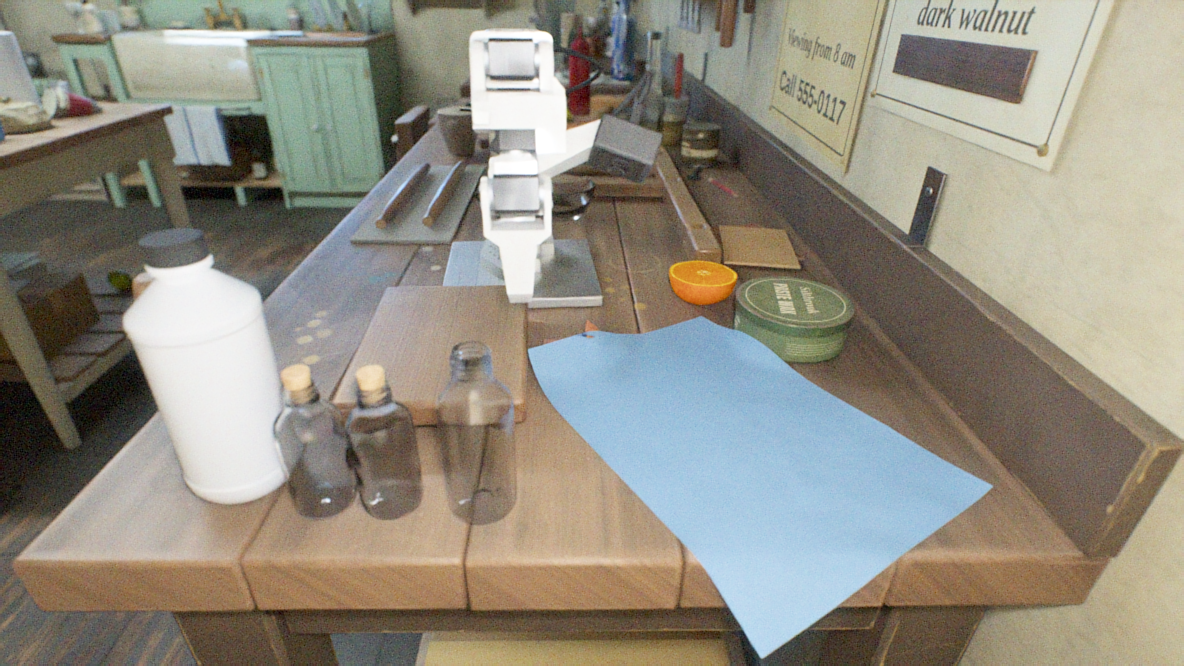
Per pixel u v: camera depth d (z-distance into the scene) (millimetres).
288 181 3548
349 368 478
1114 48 380
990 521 399
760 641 354
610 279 716
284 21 3665
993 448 455
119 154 1929
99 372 1840
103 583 367
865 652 504
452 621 475
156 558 363
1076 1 403
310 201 3649
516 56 384
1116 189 378
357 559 365
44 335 1793
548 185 386
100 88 3840
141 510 395
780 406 503
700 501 409
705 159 1161
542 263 724
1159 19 350
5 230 3238
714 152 1164
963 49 512
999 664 478
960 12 524
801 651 884
